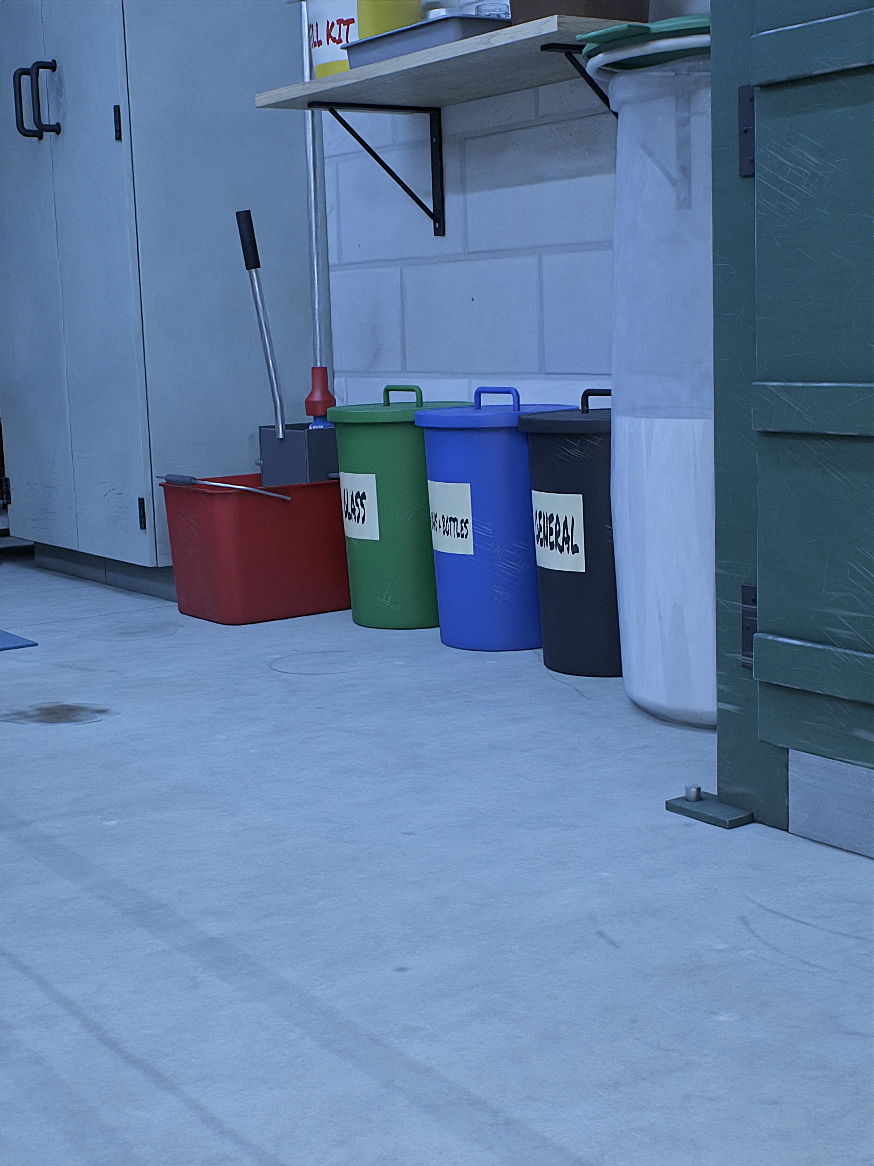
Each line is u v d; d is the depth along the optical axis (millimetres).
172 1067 1285
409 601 3071
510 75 2805
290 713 2448
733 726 1854
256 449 3538
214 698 2565
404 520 3040
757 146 1678
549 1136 1156
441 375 3305
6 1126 1199
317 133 3541
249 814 1947
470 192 3154
